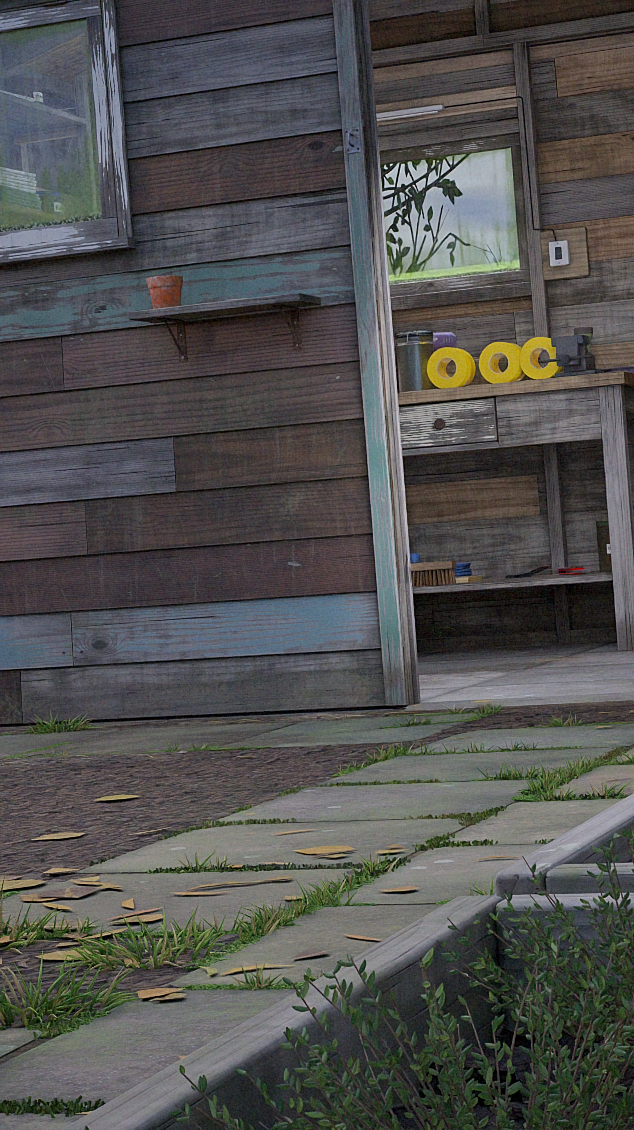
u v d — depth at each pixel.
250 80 5.711
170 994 2.266
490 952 1.001
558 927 0.930
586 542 7.916
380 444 5.624
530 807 3.544
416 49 7.998
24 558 5.973
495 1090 0.714
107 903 2.905
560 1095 0.600
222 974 2.368
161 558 5.851
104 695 5.916
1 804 4.182
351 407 5.658
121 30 5.825
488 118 7.971
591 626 7.922
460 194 17.075
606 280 7.854
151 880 3.076
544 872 1.093
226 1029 2.102
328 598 5.704
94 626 5.920
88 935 2.680
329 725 5.333
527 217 7.889
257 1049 0.758
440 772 4.137
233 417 5.764
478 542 8.044
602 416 7.281
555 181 7.904
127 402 5.864
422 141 8.004
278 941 2.536
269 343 5.726
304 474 5.705
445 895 2.765
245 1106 0.742
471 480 8.038
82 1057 2.031
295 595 5.724
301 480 5.708
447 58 7.981
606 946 0.917
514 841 3.184
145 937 2.642
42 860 3.362
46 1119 1.819
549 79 7.894
